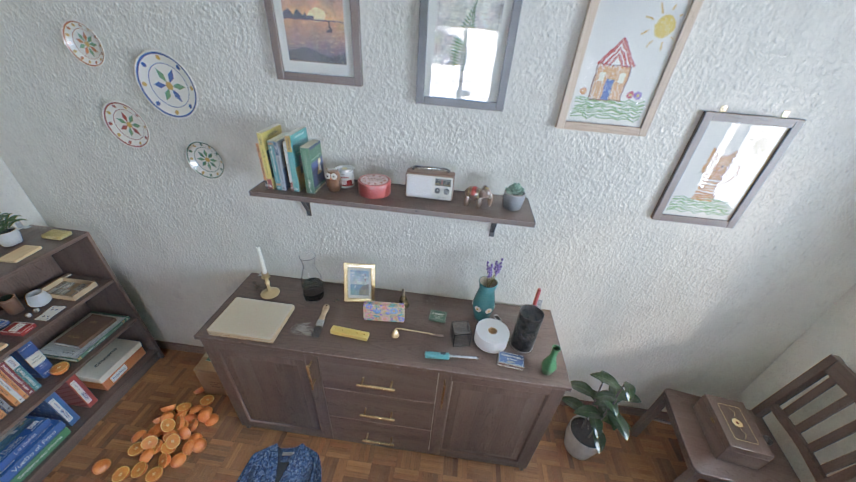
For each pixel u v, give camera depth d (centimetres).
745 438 144.0
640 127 117.1
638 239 143.1
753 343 168.1
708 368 181.7
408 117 125.7
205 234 169.3
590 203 136.5
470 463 181.3
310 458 177.8
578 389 171.7
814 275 143.1
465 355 141.2
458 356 138.0
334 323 151.3
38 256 149.3
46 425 163.5
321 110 127.9
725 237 138.0
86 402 181.8
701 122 113.5
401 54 114.2
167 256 181.2
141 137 142.2
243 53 119.8
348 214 152.8
